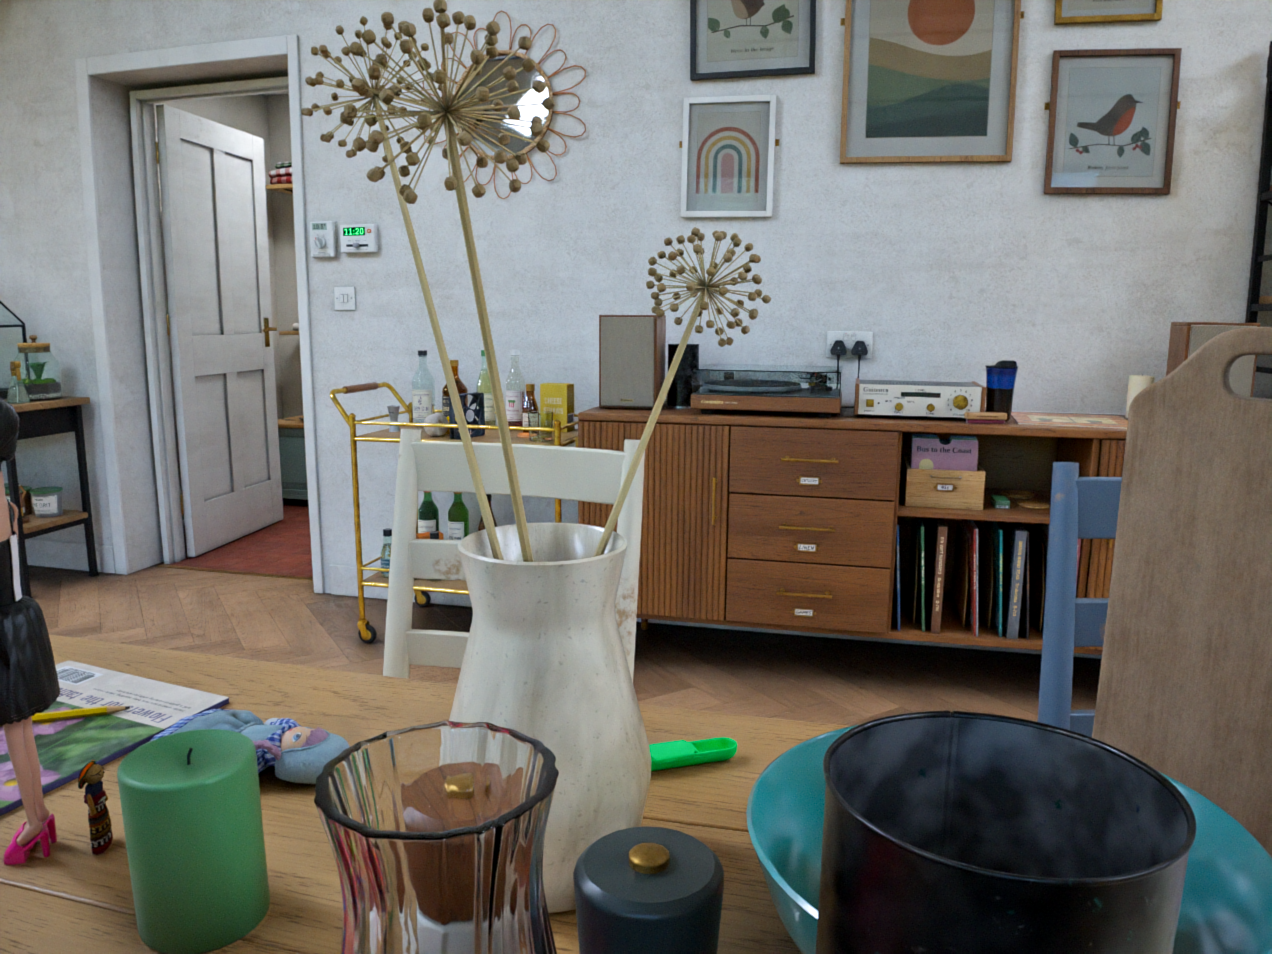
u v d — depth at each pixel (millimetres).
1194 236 2665
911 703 2592
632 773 508
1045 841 301
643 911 278
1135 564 578
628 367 2787
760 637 3134
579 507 2769
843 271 2929
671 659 2929
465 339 3280
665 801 632
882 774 306
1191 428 546
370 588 3534
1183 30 2577
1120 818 277
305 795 633
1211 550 546
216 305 4214
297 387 5626
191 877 459
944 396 2556
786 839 495
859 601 2612
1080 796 290
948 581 3001
